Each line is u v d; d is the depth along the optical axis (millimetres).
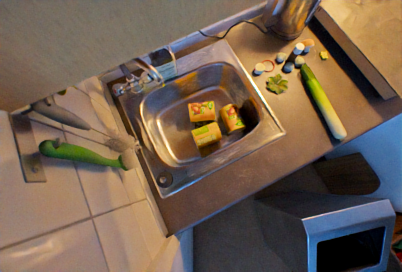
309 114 619
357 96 631
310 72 622
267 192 1394
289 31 652
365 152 1079
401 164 922
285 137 602
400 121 839
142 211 464
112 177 394
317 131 604
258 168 579
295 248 819
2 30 118
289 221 819
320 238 696
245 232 1330
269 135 603
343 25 609
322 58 659
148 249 398
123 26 154
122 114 635
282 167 578
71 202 246
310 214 739
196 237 1329
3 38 122
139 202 473
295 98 634
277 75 638
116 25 150
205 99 804
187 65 672
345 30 604
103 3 131
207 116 722
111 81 668
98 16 138
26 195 191
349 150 1179
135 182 513
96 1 128
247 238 1320
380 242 790
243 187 566
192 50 692
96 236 262
